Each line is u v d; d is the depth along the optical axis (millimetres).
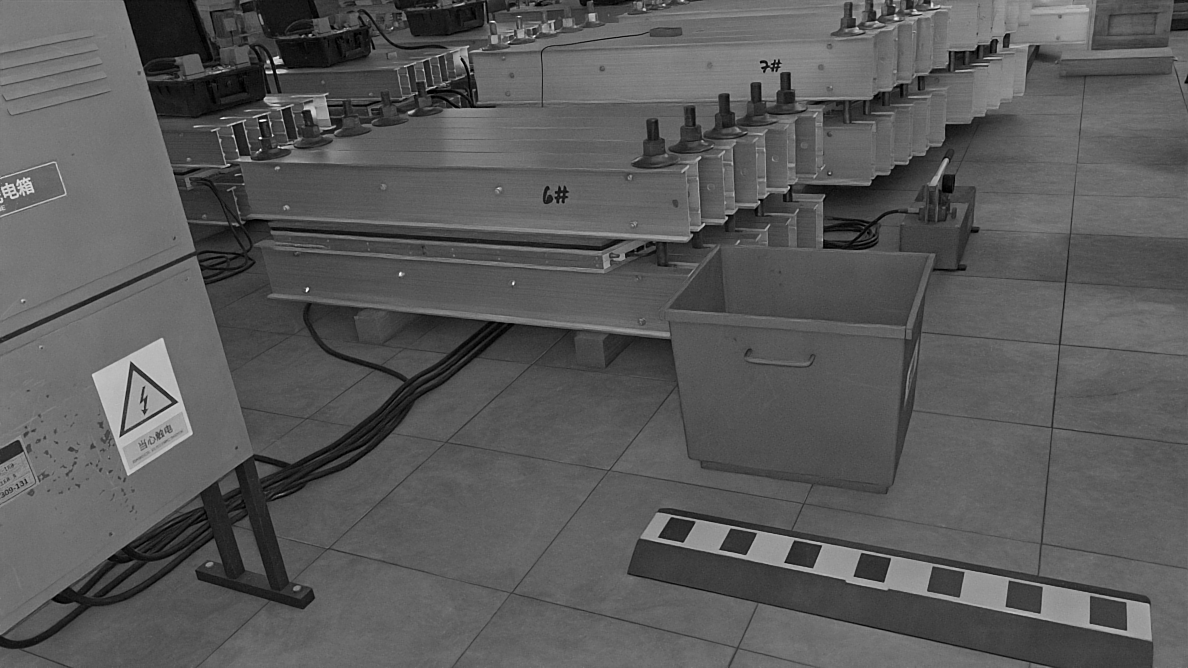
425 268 3225
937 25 4321
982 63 4938
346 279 3404
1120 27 6291
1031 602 1794
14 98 1442
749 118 3052
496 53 4593
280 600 2083
